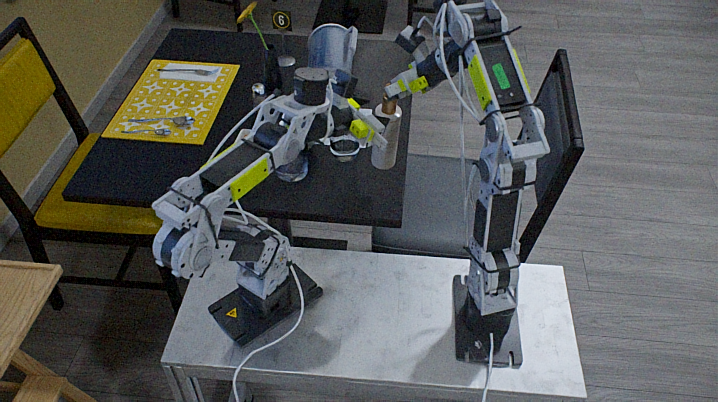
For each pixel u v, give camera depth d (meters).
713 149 2.768
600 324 2.092
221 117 1.670
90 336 2.054
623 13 3.692
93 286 2.204
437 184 1.911
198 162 1.535
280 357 1.207
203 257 0.984
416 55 1.173
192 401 1.301
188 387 1.262
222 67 1.842
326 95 1.228
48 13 2.528
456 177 1.932
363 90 1.765
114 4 3.066
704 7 3.749
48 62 1.941
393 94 1.151
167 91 1.750
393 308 1.292
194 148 1.575
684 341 2.045
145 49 3.382
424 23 3.599
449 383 1.167
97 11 2.910
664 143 2.798
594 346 2.030
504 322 1.206
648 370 1.967
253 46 1.940
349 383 1.195
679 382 1.936
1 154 1.721
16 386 1.718
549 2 3.793
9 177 2.362
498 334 1.234
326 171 1.512
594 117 2.940
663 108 2.994
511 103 1.023
